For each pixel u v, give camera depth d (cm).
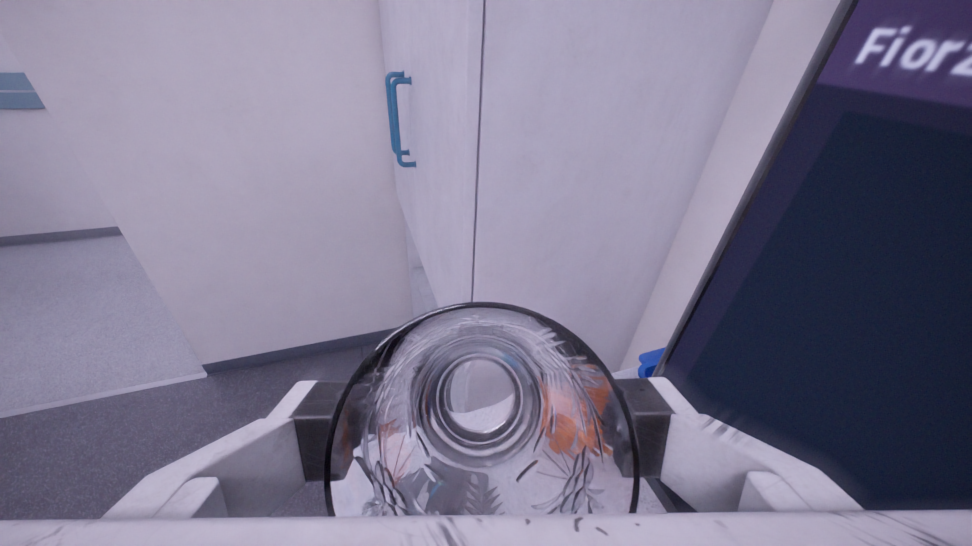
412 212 95.0
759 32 47.1
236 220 117.3
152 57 89.4
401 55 74.4
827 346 16.2
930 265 12.8
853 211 14.6
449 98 46.0
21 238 212.6
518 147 45.4
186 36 89.2
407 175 93.2
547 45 39.6
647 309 74.9
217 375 147.0
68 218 214.8
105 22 83.6
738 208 19.2
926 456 13.7
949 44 11.7
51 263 201.2
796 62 44.2
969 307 12.1
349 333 159.0
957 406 12.7
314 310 146.4
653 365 56.6
